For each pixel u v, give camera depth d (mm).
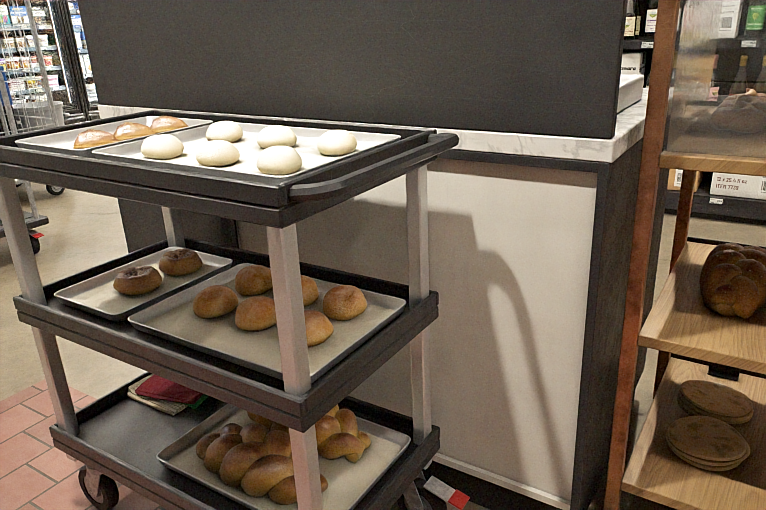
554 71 1058
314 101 1349
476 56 1122
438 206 1282
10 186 1251
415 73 1198
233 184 855
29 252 1304
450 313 1354
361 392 1584
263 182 834
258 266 1364
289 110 1395
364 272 1448
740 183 3228
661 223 1668
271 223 840
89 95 7078
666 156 1103
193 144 1240
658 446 1468
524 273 1226
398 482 1257
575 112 1061
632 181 1250
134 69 1628
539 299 1227
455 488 1528
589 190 1104
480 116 1156
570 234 1149
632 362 1261
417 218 1188
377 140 1159
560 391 1270
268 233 870
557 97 1069
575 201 1124
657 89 1074
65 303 1341
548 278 1202
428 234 1318
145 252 1587
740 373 1738
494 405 1372
